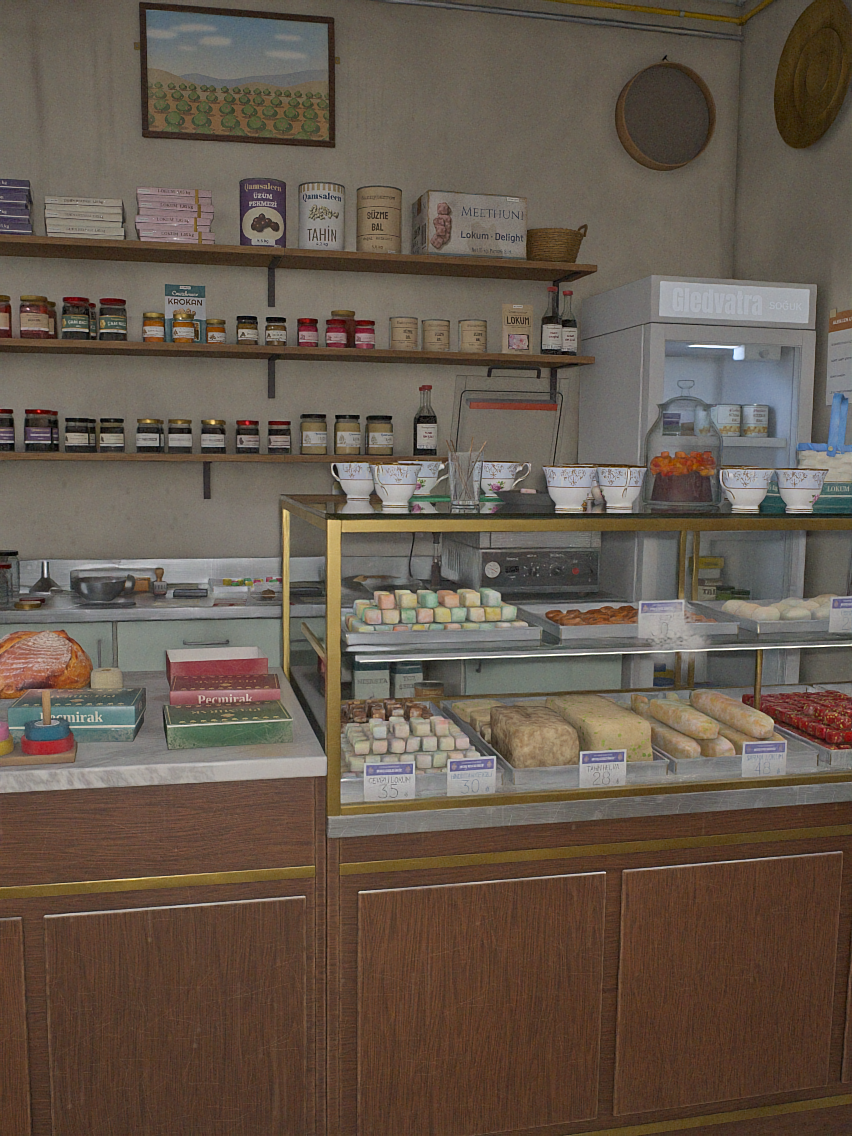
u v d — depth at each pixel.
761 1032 1.937
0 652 2.045
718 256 4.180
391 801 1.739
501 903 1.792
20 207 3.400
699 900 1.876
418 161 3.881
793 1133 1.987
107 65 3.612
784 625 1.937
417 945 1.767
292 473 3.908
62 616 3.188
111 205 3.455
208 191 3.519
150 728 1.843
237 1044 1.718
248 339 3.595
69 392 3.705
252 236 3.583
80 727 1.739
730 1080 1.934
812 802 1.899
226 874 1.685
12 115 3.564
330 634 1.673
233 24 3.680
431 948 1.773
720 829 1.877
